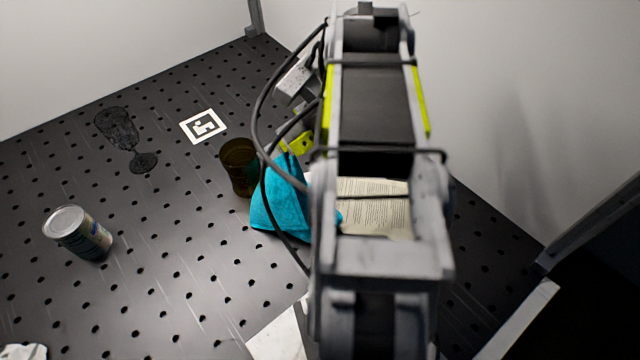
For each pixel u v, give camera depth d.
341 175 0.251
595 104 0.476
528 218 0.677
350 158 0.263
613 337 1.333
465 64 0.603
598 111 0.477
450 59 0.622
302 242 0.697
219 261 0.677
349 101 0.254
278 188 0.615
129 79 0.978
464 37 0.577
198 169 0.810
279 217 0.652
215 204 0.753
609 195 0.517
